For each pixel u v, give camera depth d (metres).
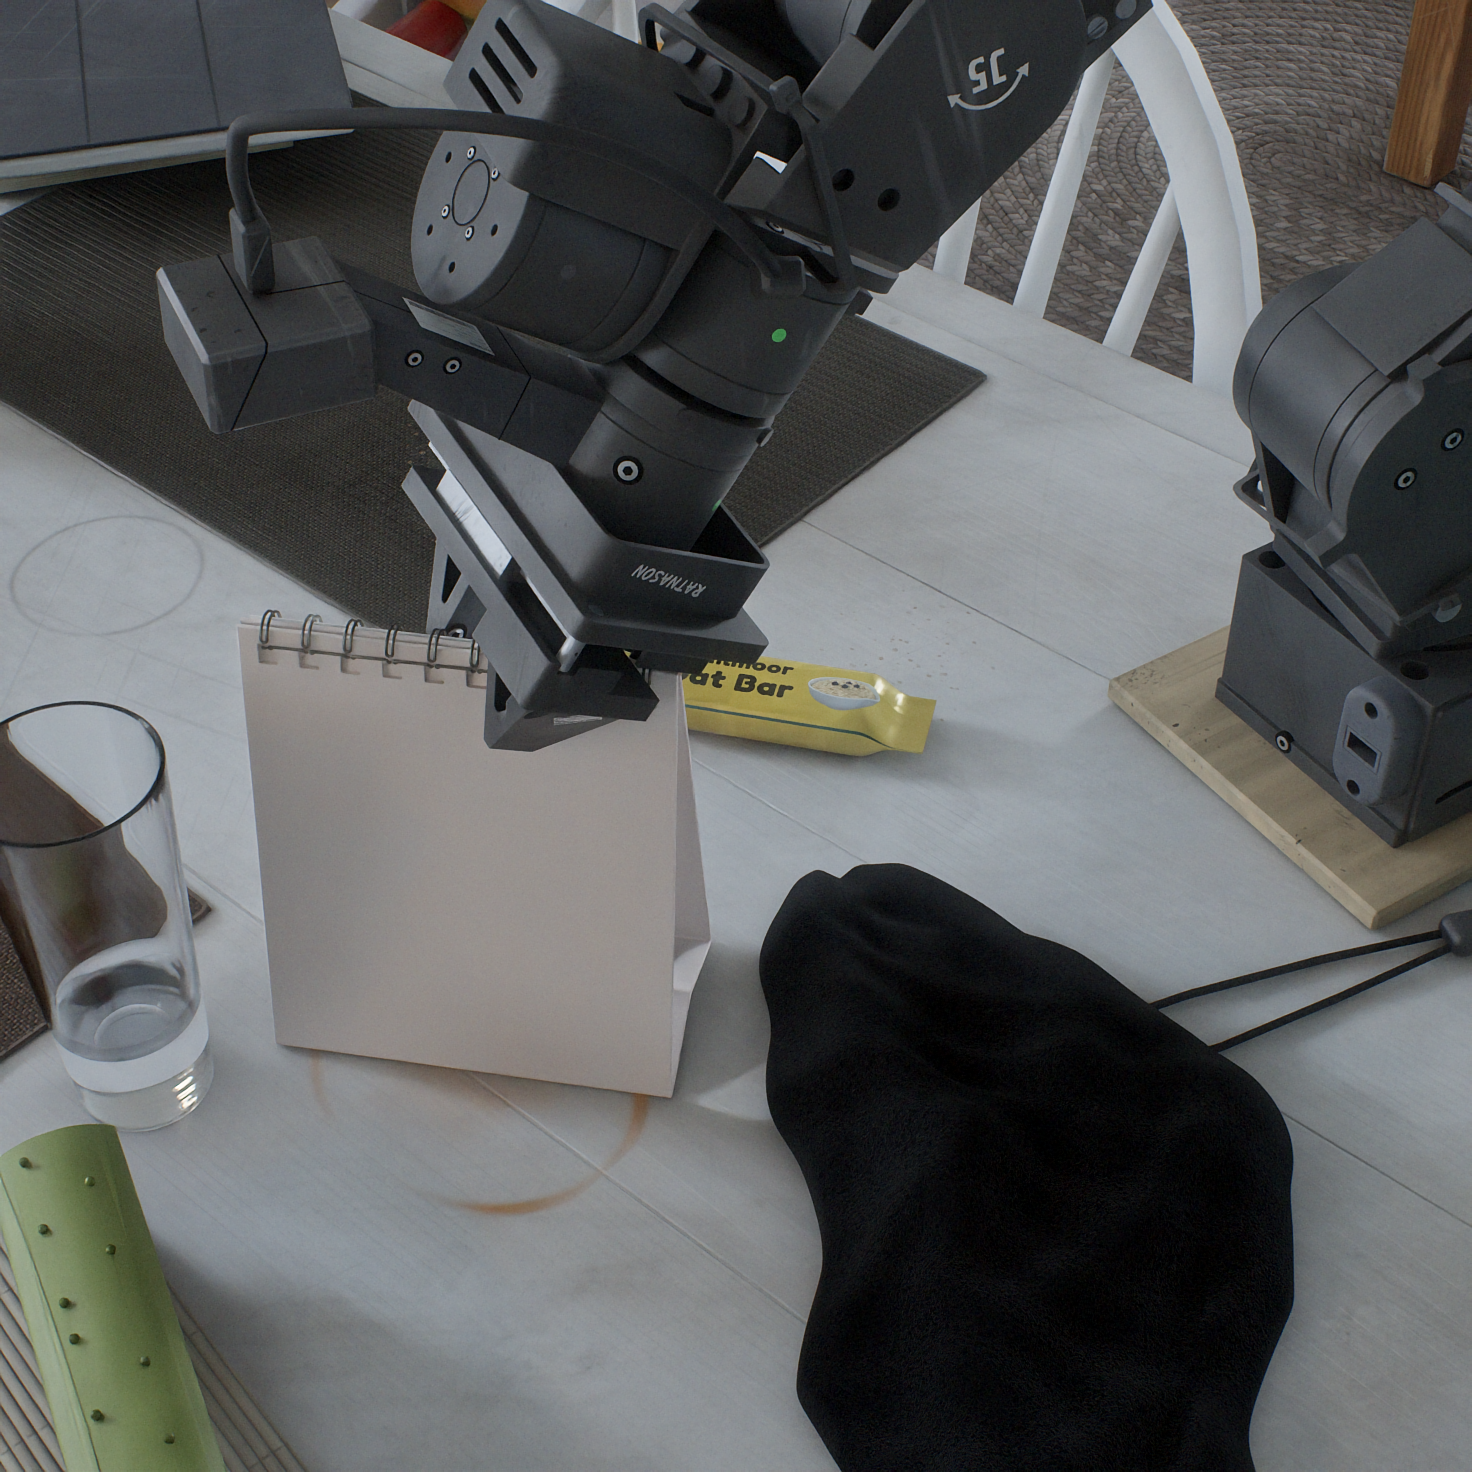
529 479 0.637
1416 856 0.815
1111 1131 0.695
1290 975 0.790
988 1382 0.649
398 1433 0.669
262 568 0.956
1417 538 0.742
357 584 0.945
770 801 0.854
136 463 1.007
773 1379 0.680
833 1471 0.658
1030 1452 0.637
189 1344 0.686
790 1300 0.699
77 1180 0.667
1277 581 0.823
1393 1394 0.674
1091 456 1.006
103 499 0.992
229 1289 0.705
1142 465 1.000
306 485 0.993
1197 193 1.079
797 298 0.606
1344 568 0.800
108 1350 0.626
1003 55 0.565
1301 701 0.835
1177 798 0.853
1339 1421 0.668
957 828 0.843
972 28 0.557
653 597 0.635
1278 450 0.759
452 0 1.728
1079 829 0.842
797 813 0.850
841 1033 0.728
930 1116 0.694
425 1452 0.664
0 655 0.919
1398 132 2.582
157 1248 0.716
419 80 1.260
